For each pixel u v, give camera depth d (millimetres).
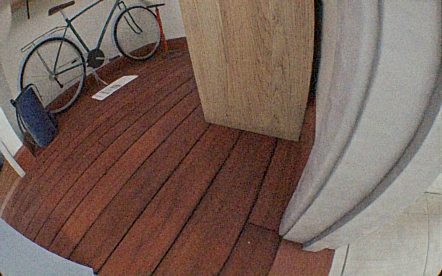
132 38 1705
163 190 373
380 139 65
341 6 60
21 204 287
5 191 315
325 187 113
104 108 833
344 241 163
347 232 122
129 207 339
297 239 222
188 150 471
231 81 412
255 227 279
